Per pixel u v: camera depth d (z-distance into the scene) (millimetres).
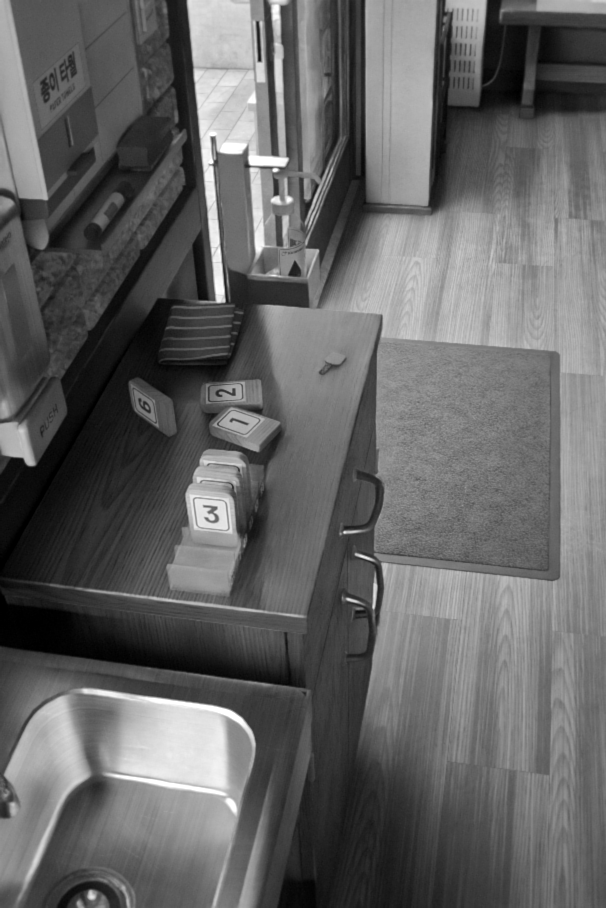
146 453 1240
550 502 2415
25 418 975
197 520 1087
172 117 1605
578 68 4185
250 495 1136
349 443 1243
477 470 2508
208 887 969
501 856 1734
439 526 2361
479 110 4315
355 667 1634
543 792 1826
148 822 1024
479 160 3920
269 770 927
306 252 1657
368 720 1960
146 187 1286
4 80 867
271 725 964
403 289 3190
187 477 1203
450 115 4280
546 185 3736
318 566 1085
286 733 955
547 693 1994
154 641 1109
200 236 1762
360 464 1426
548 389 2757
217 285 3244
